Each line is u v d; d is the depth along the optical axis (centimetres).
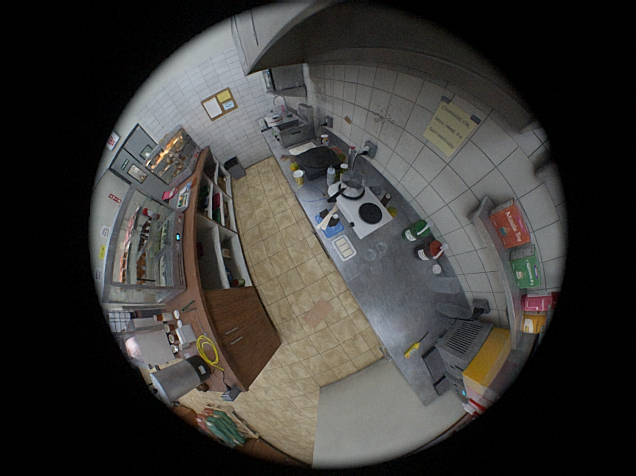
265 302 134.3
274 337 106.1
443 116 24.7
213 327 51.2
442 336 46.1
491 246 18.9
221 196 152.7
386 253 67.7
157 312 98.0
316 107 92.6
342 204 71.1
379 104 44.8
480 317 35.0
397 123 45.0
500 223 17.4
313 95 82.1
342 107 67.7
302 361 106.7
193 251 67.6
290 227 171.0
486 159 19.6
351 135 81.3
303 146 104.5
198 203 121.5
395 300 57.9
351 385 80.3
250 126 153.5
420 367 39.7
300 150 101.9
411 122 38.6
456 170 33.5
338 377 97.3
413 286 60.1
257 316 105.6
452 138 27.4
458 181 35.0
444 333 46.7
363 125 64.9
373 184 86.1
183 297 53.7
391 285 61.1
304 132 98.4
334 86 56.9
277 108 149.1
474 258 38.5
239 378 37.8
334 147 102.6
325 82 59.2
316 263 153.1
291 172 91.3
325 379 96.1
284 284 143.4
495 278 27.2
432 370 35.0
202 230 109.7
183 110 58.1
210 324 50.6
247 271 140.0
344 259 65.3
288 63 46.9
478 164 23.5
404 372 40.0
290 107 142.6
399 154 56.6
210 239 112.8
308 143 106.4
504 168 14.5
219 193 153.3
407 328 51.4
